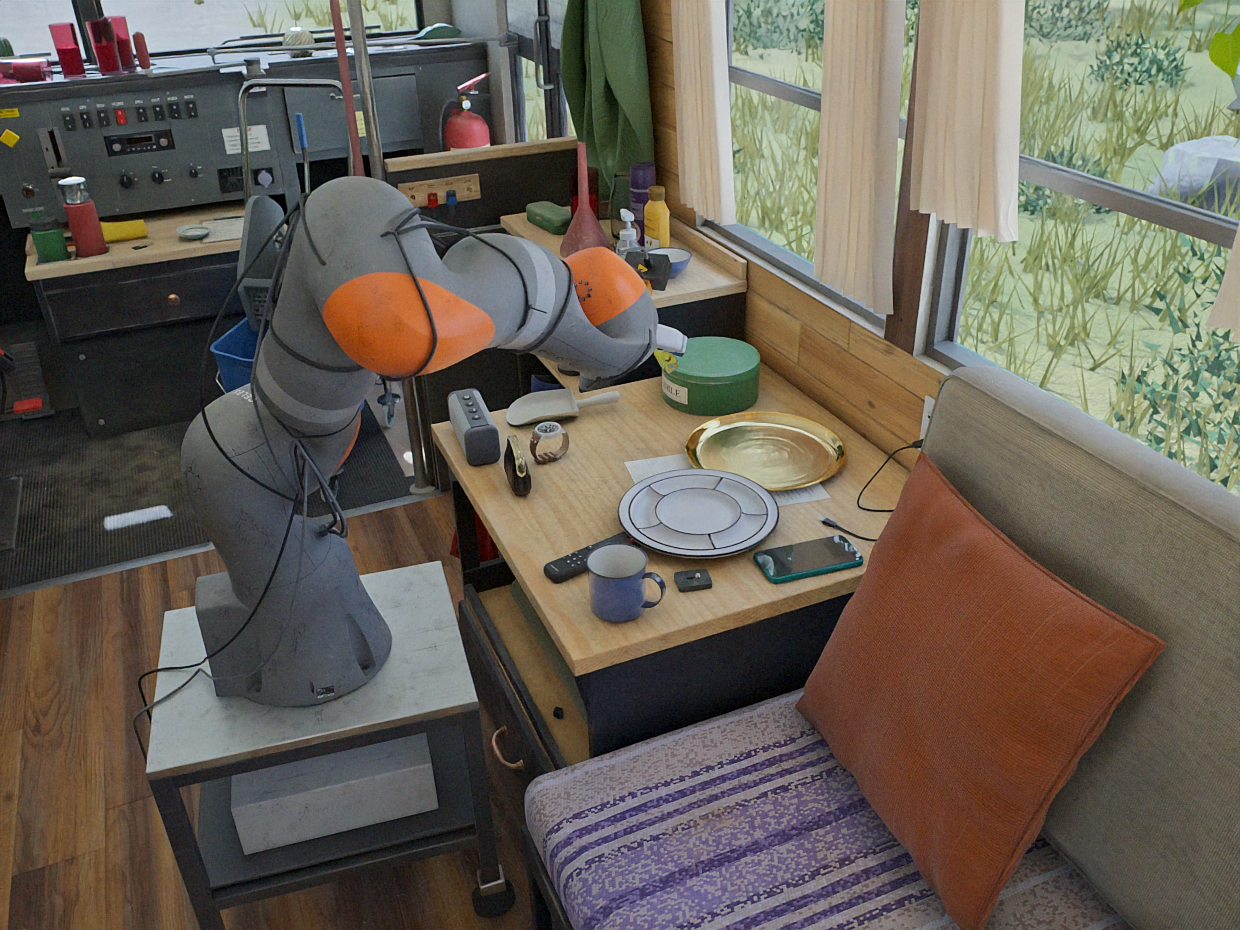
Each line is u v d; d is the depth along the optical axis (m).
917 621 1.263
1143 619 1.115
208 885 1.561
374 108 2.443
